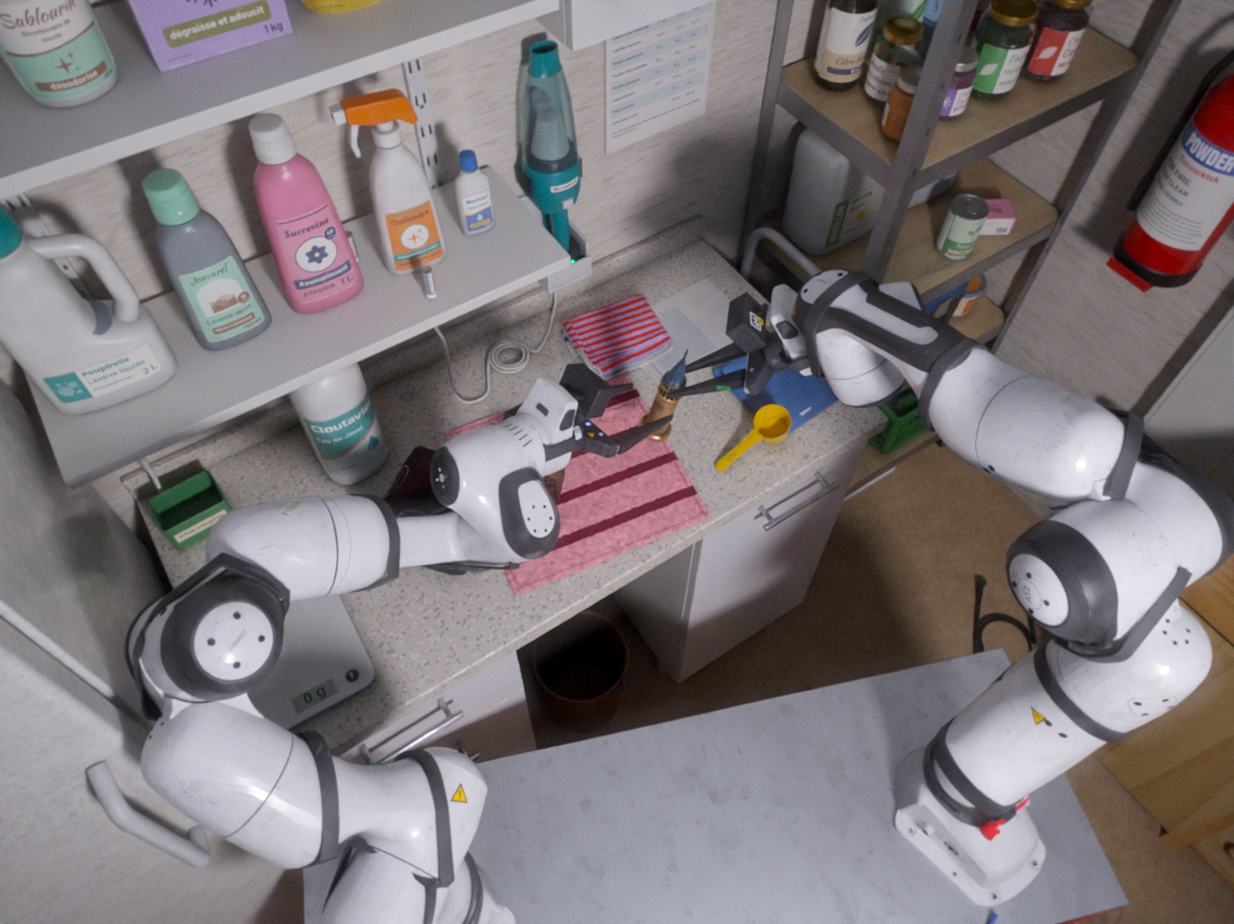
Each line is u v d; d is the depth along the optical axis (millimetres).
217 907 1294
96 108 849
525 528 1093
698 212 1799
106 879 1044
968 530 2457
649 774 1358
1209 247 1630
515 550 1101
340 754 1265
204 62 893
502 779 1351
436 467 1103
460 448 1088
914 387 962
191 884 1188
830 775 1359
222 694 808
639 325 1656
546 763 1366
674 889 1267
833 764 1369
